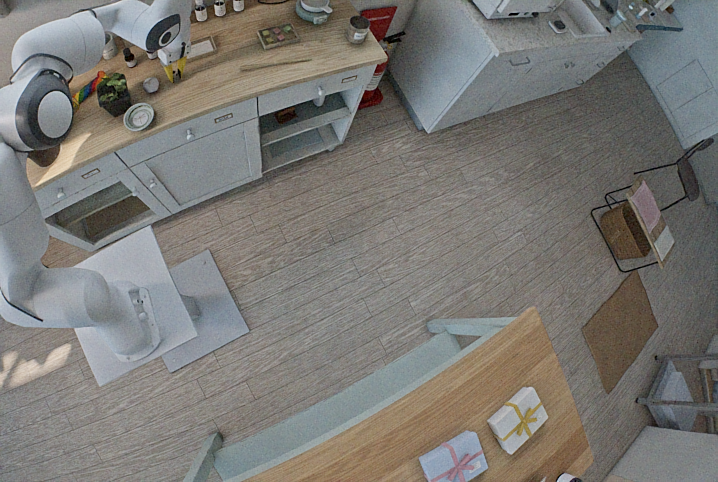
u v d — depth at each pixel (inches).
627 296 85.34
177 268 59.94
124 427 50.01
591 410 73.40
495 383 37.00
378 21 59.97
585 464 36.92
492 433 35.33
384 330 66.80
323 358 62.73
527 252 79.61
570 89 102.05
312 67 40.53
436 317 69.97
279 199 68.50
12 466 38.72
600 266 85.20
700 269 102.17
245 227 65.49
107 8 20.83
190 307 53.88
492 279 75.35
